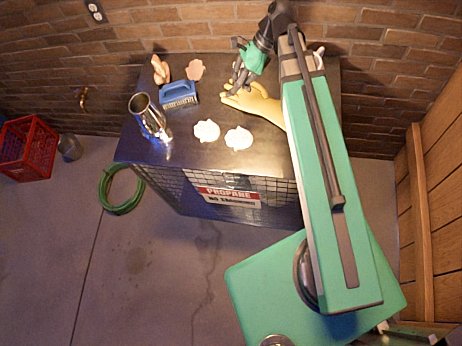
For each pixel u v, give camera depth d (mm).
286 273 574
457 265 836
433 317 935
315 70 559
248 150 916
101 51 1186
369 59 989
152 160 955
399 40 885
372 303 391
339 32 917
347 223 441
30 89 1536
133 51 1166
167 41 1088
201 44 1075
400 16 807
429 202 1090
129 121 1034
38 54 1247
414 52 910
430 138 1114
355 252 423
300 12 881
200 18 969
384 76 1044
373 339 504
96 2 945
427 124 1147
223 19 961
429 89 1040
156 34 1064
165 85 974
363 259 417
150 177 1149
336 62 998
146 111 897
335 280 413
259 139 925
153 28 1039
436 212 1024
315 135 504
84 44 1158
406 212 1318
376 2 790
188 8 939
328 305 402
